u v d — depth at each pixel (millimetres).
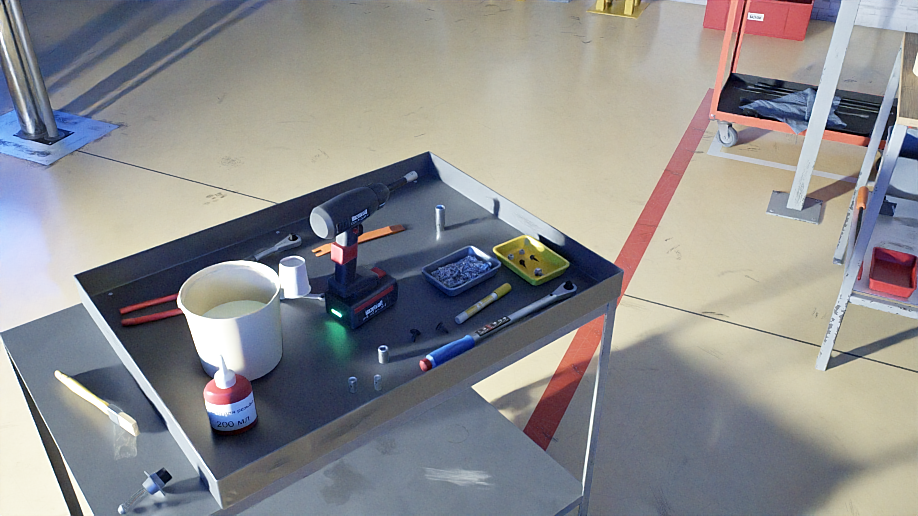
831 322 2523
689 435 2394
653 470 2287
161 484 1173
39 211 3395
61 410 1327
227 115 4155
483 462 1956
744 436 2392
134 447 1263
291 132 4001
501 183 3599
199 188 3554
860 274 2504
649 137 3969
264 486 1197
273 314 1342
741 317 2841
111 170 3682
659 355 2679
